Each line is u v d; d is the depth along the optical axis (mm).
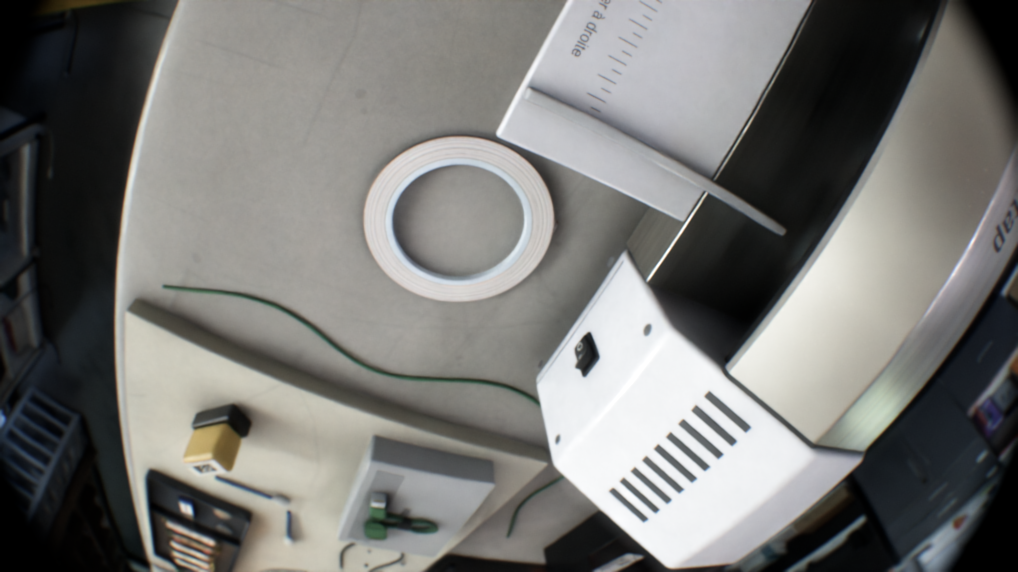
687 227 236
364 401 349
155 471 375
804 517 2458
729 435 200
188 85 223
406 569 497
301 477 382
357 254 293
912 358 156
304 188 267
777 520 209
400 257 290
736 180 224
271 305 303
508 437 394
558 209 289
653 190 224
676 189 225
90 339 1362
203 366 308
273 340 322
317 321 316
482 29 230
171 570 580
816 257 171
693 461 212
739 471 198
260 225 275
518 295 319
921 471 1777
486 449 373
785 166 222
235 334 316
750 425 195
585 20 180
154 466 374
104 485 1907
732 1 176
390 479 345
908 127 137
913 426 1972
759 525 207
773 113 206
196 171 251
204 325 310
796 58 190
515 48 237
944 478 1603
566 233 298
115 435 1656
